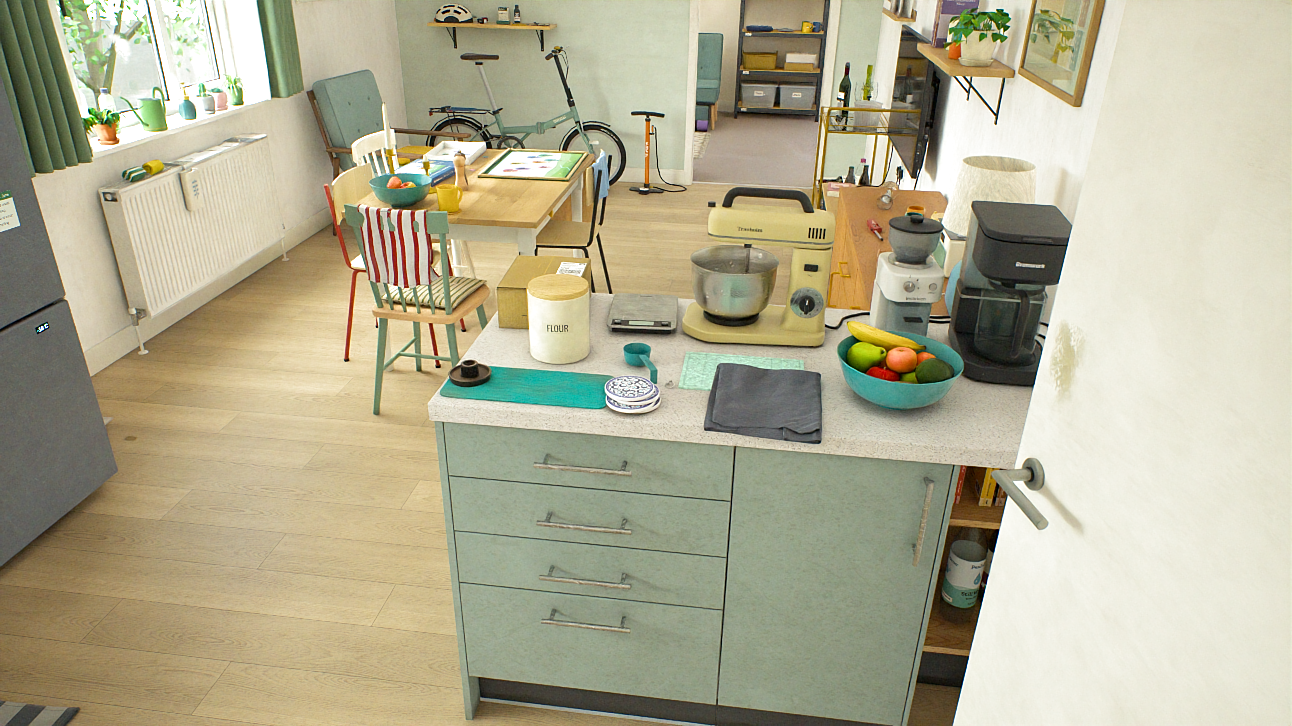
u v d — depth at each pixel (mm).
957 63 2848
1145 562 1136
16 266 2549
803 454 1701
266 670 2293
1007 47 2839
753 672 1965
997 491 2063
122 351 3947
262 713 2167
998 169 2322
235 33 4849
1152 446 1114
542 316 1862
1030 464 1378
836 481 1718
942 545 1750
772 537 1797
